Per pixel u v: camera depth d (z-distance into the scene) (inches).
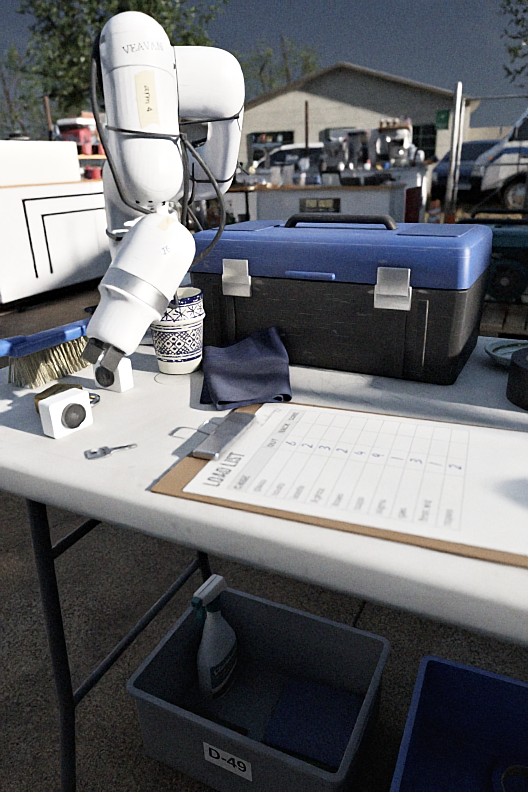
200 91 27.21
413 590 15.85
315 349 30.75
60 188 179.99
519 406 25.43
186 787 38.70
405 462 20.85
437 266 26.05
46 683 47.01
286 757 33.26
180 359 30.35
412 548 16.47
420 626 51.59
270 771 34.73
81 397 24.47
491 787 37.32
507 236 120.23
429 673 39.94
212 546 18.80
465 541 16.44
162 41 23.68
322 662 44.68
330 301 29.19
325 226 32.74
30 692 46.22
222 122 29.22
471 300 27.60
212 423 23.77
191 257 25.26
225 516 18.38
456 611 15.48
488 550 16.08
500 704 38.45
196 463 21.35
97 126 23.18
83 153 200.54
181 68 26.64
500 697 38.25
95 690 46.26
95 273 199.82
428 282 26.47
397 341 28.12
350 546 16.69
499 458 20.90
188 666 45.35
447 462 20.75
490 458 20.92
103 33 23.48
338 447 22.12
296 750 39.57
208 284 32.34
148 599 55.97
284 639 45.65
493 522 17.25
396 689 45.48
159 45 23.54
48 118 281.65
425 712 41.40
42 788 38.86
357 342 29.41
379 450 21.78
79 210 187.63
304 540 17.15
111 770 39.96
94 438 23.88
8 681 47.28
